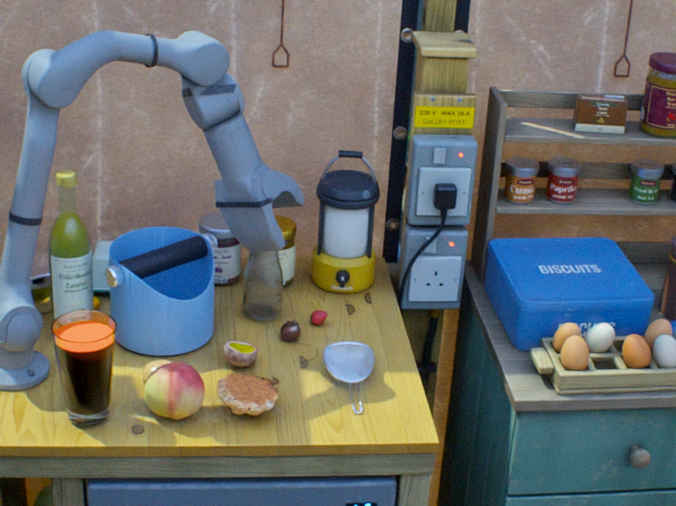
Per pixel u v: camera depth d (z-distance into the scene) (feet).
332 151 7.260
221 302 6.786
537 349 6.316
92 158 7.104
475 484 7.103
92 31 6.771
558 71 7.189
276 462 5.695
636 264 7.512
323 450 5.678
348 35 6.957
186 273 6.589
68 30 6.752
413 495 5.905
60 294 6.197
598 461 6.379
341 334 6.559
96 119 7.002
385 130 7.238
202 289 6.561
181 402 5.627
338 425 5.807
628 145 7.455
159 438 5.620
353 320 6.699
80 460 5.573
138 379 6.047
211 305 6.341
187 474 5.671
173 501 5.747
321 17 6.892
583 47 7.139
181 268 6.586
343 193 6.701
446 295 7.011
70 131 7.016
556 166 6.983
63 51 5.431
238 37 6.886
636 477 6.459
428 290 6.984
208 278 6.478
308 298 6.888
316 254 6.965
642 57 7.207
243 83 7.010
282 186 6.229
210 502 5.773
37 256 6.639
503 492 6.470
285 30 6.901
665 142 6.896
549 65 7.166
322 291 6.969
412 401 6.026
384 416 5.896
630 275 6.734
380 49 7.013
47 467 5.571
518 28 7.043
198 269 6.533
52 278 6.187
